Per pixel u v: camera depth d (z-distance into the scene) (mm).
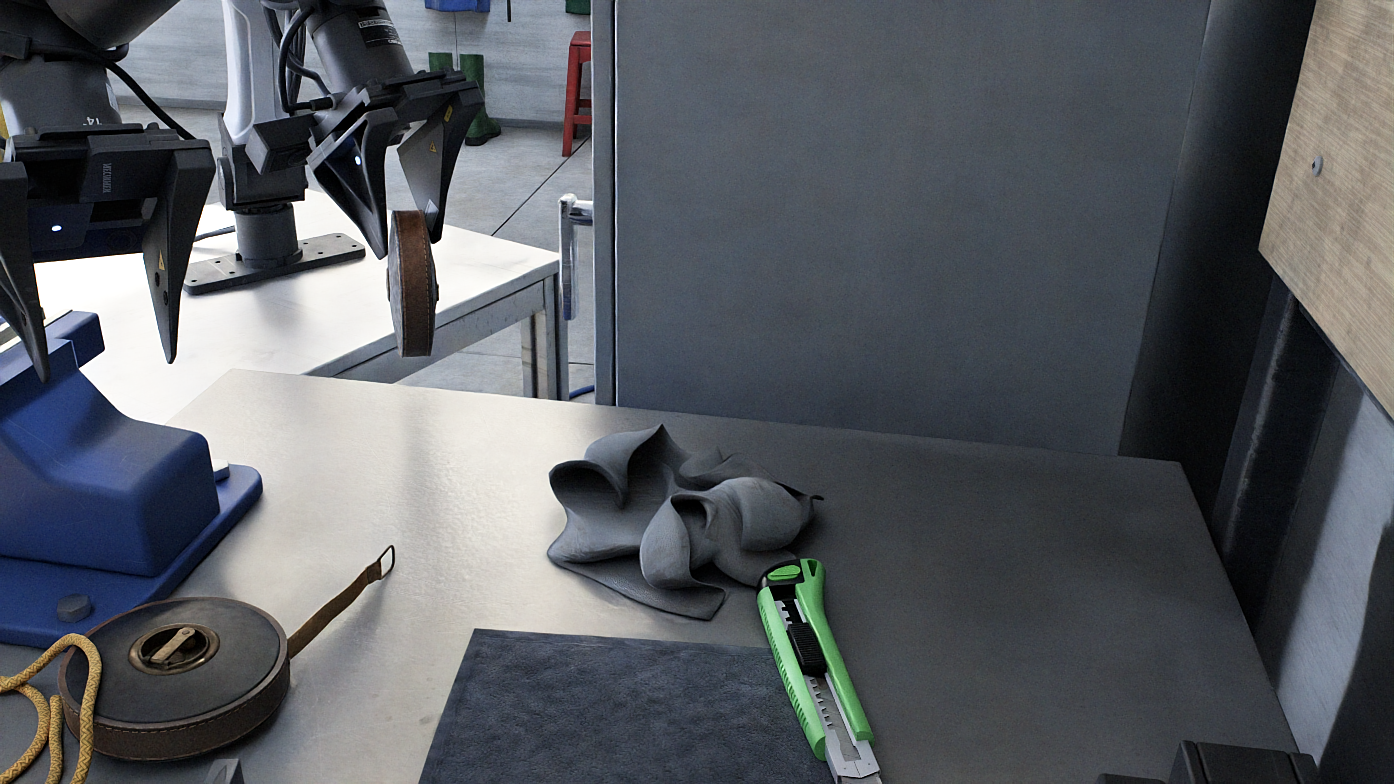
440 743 573
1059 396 961
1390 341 471
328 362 1067
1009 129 875
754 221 937
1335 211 540
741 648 647
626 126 920
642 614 678
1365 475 883
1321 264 552
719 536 712
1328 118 558
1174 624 683
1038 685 632
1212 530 779
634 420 892
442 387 2825
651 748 576
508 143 4866
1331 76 558
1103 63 844
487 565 717
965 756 582
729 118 904
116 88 5318
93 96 616
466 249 1344
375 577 691
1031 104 864
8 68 608
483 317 1241
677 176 931
